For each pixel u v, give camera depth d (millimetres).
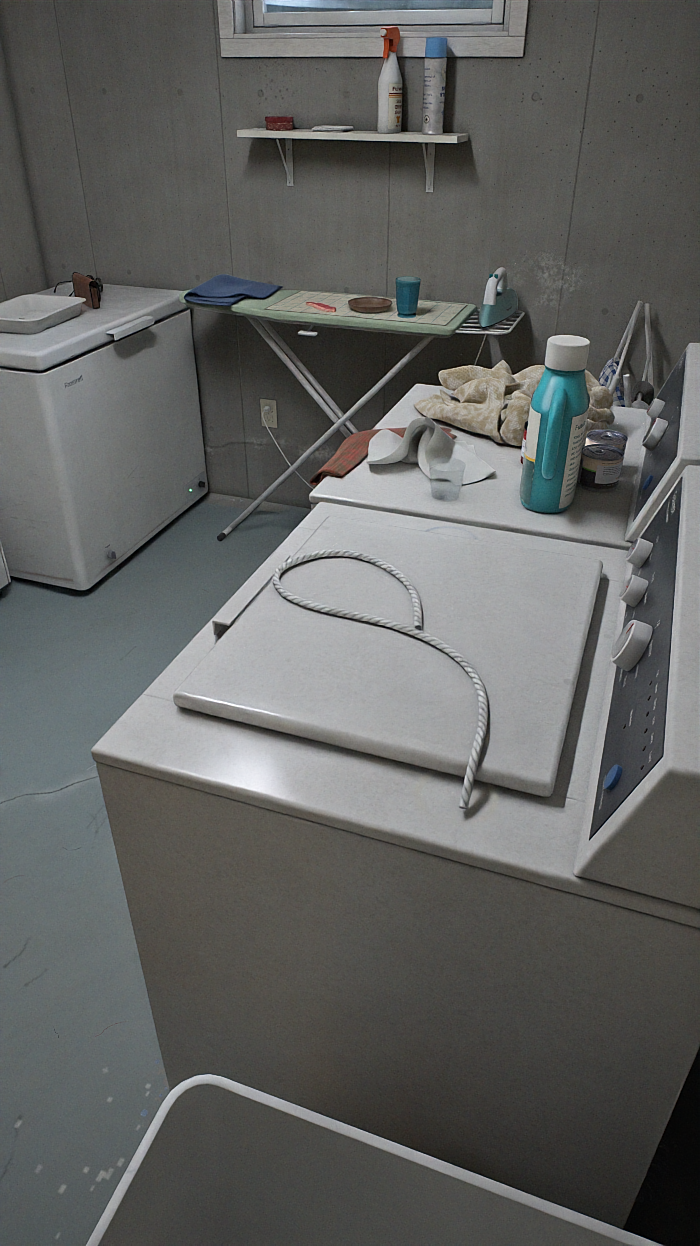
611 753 846
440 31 2563
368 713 934
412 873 842
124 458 2964
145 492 3135
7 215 3146
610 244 2645
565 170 2581
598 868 757
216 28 2707
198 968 1083
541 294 2791
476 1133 1061
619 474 1494
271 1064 1151
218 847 931
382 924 902
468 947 873
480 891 821
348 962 961
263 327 3190
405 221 2817
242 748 921
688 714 731
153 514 3218
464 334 2946
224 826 907
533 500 1415
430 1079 1032
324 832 855
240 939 1014
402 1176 641
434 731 909
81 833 2019
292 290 2997
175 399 3211
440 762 876
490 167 2647
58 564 2870
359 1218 695
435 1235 666
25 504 2776
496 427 1664
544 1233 612
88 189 3141
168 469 3259
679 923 757
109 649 2667
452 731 909
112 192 3115
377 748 896
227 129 2859
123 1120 1464
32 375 2491
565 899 787
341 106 2701
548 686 977
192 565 3129
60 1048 1572
